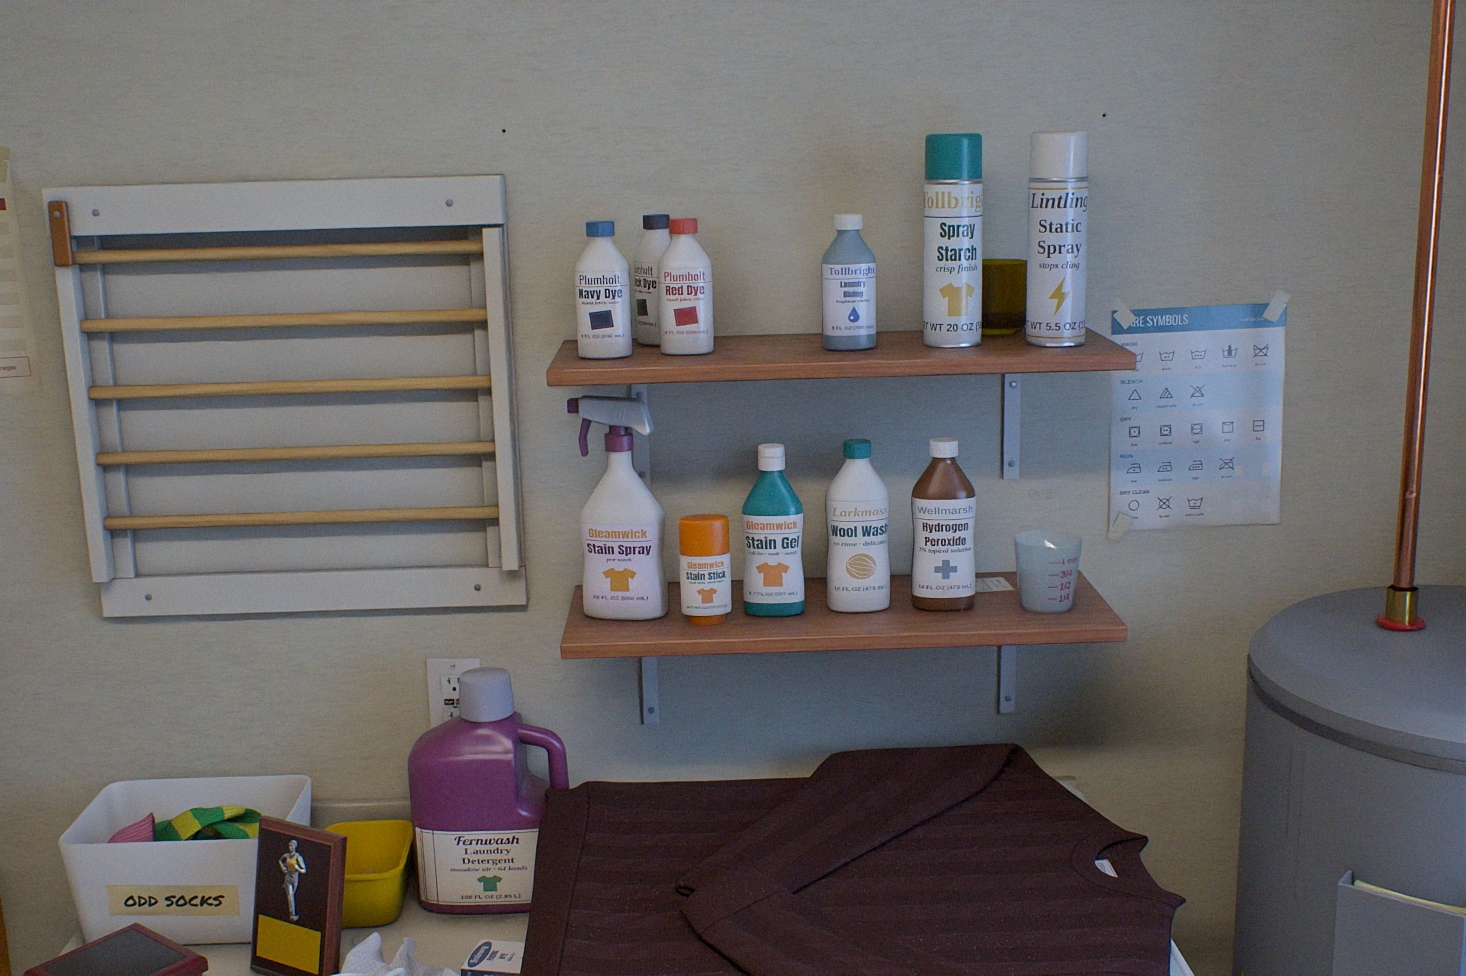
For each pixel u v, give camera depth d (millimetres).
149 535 2012
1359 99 1933
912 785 1979
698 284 1800
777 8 1893
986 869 1792
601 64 1903
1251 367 2003
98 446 1961
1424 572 2071
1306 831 1692
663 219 1874
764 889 1697
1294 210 1962
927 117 1926
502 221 1894
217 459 1954
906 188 1945
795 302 1973
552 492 2019
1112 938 1634
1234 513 2045
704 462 2015
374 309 1955
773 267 1962
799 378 1752
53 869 2119
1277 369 2005
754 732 2099
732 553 2043
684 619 1891
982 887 1750
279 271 1942
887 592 1902
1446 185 1959
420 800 1946
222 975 1847
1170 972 1597
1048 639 1826
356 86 1902
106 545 1977
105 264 1935
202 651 2056
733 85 1912
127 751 2084
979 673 2088
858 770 2016
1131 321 1985
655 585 1882
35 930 2138
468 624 2056
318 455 1956
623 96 1912
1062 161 1763
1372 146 1946
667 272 1797
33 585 2031
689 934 1666
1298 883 1713
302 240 1934
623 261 1791
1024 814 1928
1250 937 1818
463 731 1942
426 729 2087
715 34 1898
